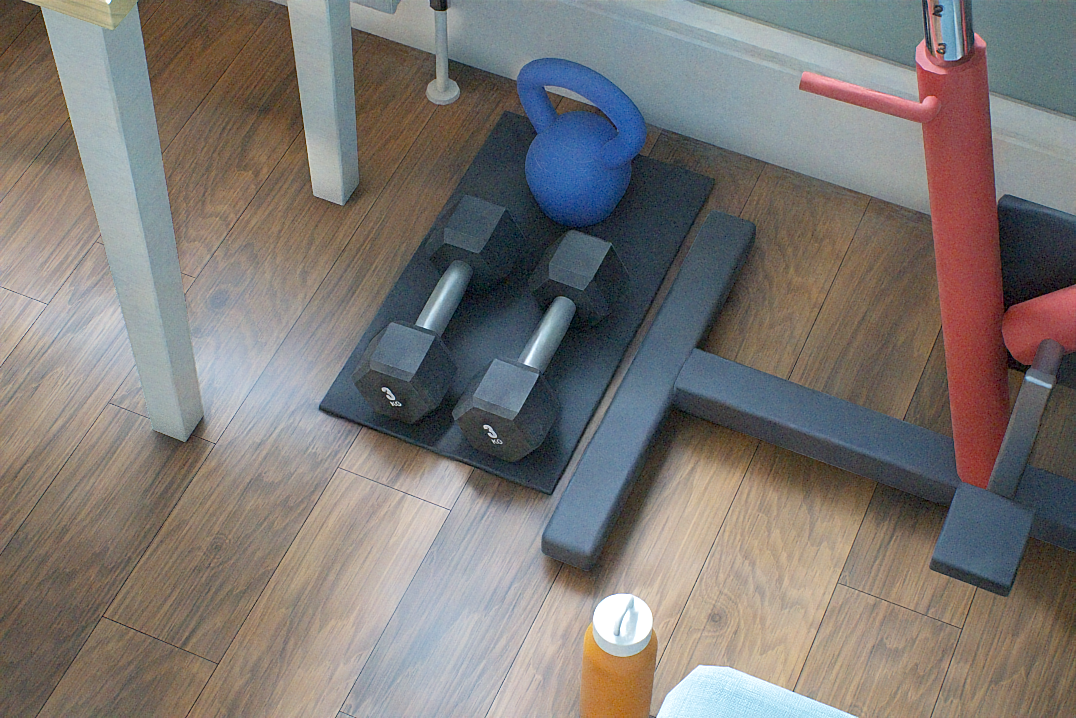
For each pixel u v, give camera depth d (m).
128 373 2.269
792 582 2.118
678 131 2.505
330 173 2.384
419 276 2.351
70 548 2.128
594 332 2.305
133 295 2.019
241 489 2.177
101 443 2.210
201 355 2.286
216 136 2.492
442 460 2.204
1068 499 2.097
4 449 2.203
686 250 2.392
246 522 2.152
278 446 2.212
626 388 2.205
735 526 2.159
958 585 2.119
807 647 2.071
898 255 2.393
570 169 2.323
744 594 2.108
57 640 2.062
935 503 2.181
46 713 2.012
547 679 2.044
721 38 2.361
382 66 2.570
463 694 2.032
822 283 2.365
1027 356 1.915
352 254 2.380
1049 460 2.218
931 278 2.372
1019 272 1.929
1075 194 2.312
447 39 2.555
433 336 2.184
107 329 2.306
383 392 2.189
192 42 2.591
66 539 2.135
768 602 2.103
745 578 2.120
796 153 2.449
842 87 1.720
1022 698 2.040
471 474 2.194
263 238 2.393
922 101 1.745
